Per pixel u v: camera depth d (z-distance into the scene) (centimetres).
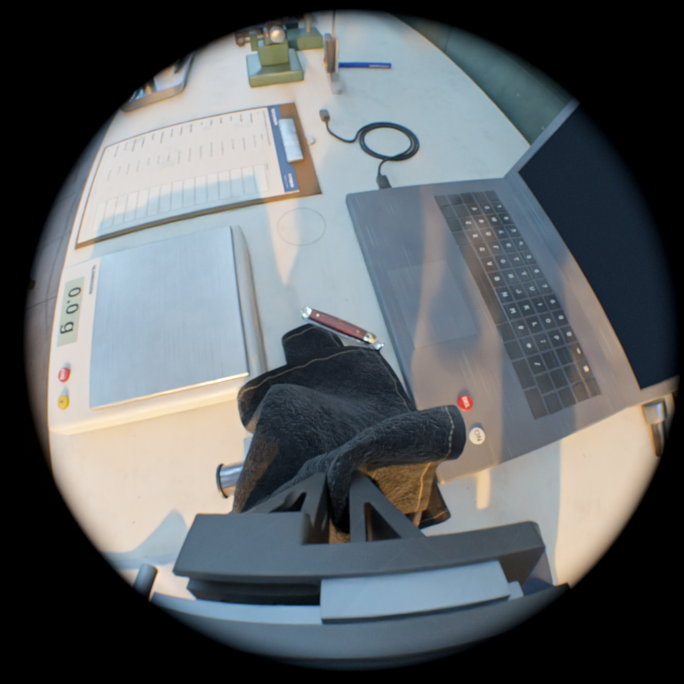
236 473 15.2
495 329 28.4
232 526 6.7
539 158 31.8
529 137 45.2
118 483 22.9
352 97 44.9
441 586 5.4
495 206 34.6
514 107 45.9
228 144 38.3
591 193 27.2
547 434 24.9
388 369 26.5
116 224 32.4
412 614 5.1
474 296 29.7
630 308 25.4
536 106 41.2
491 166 40.3
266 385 23.6
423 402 25.4
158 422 25.1
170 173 35.8
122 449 24.0
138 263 26.1
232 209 34.4
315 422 16.1
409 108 44.6
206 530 6.6
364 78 47.8
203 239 27.4
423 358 26.9
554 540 23.1
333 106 43.5
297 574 5.6
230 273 26.2
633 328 25.3
